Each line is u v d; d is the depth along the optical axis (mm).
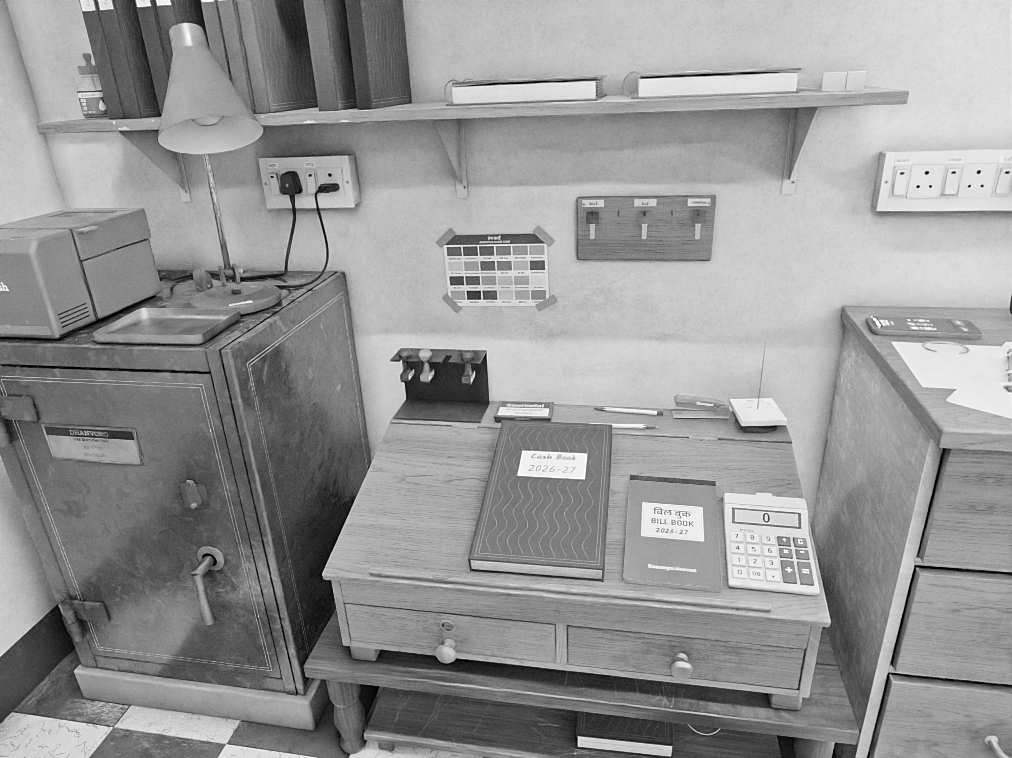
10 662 1434
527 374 1491
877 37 1129
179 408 1117
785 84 1007
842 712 1077
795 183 1237
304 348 1291
